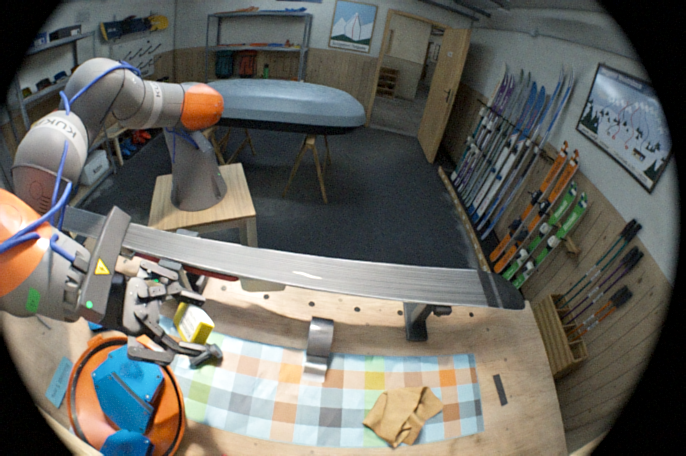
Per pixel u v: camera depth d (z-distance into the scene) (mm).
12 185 1140
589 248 1187
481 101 2708
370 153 3476
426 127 3815
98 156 2081
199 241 557
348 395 500
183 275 517
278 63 3621
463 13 2639
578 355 977
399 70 5705
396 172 3185
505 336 643
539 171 1827
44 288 143
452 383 531
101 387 297
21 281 121
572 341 1055
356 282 543
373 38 3292
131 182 2338
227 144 3172
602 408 647
